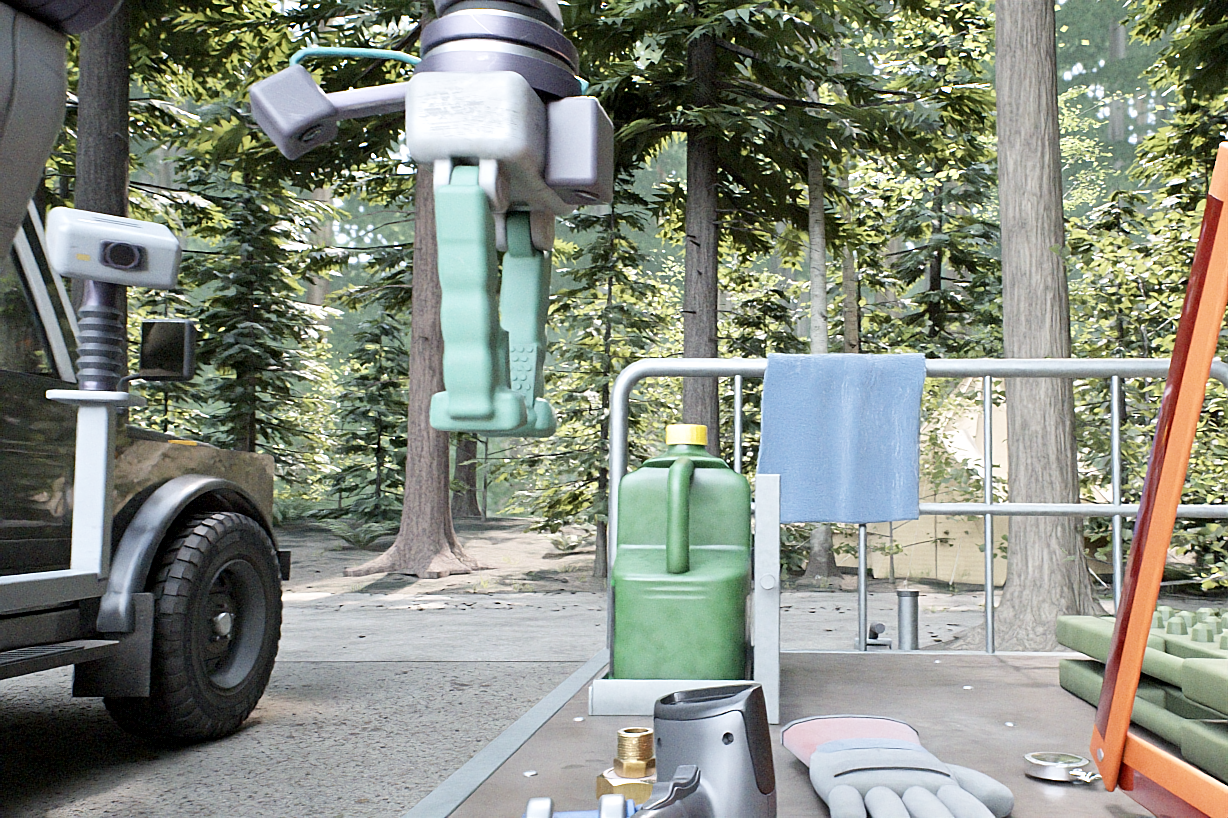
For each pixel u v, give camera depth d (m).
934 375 1.563
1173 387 0.627
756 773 0.562
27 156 0.520
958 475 7.107
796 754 0.825
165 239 0.960
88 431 0.987
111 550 3.458
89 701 4.687
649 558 1.131
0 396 2.978
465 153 0.403
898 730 0.840
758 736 0.568
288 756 3.603
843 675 1.319
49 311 3.248
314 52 0.433
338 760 3.534
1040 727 1.012
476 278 0.400
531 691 4.855
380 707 4.476
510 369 0.424
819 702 1.130
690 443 1.184
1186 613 1.142
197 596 3.670
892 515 1.545
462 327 0.402
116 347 1.003
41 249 3.269
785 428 1.554
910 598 2.133
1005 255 6.711
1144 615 0.670
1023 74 6.665
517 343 0.460
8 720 4.289
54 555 3.181
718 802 0.557
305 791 3.152
